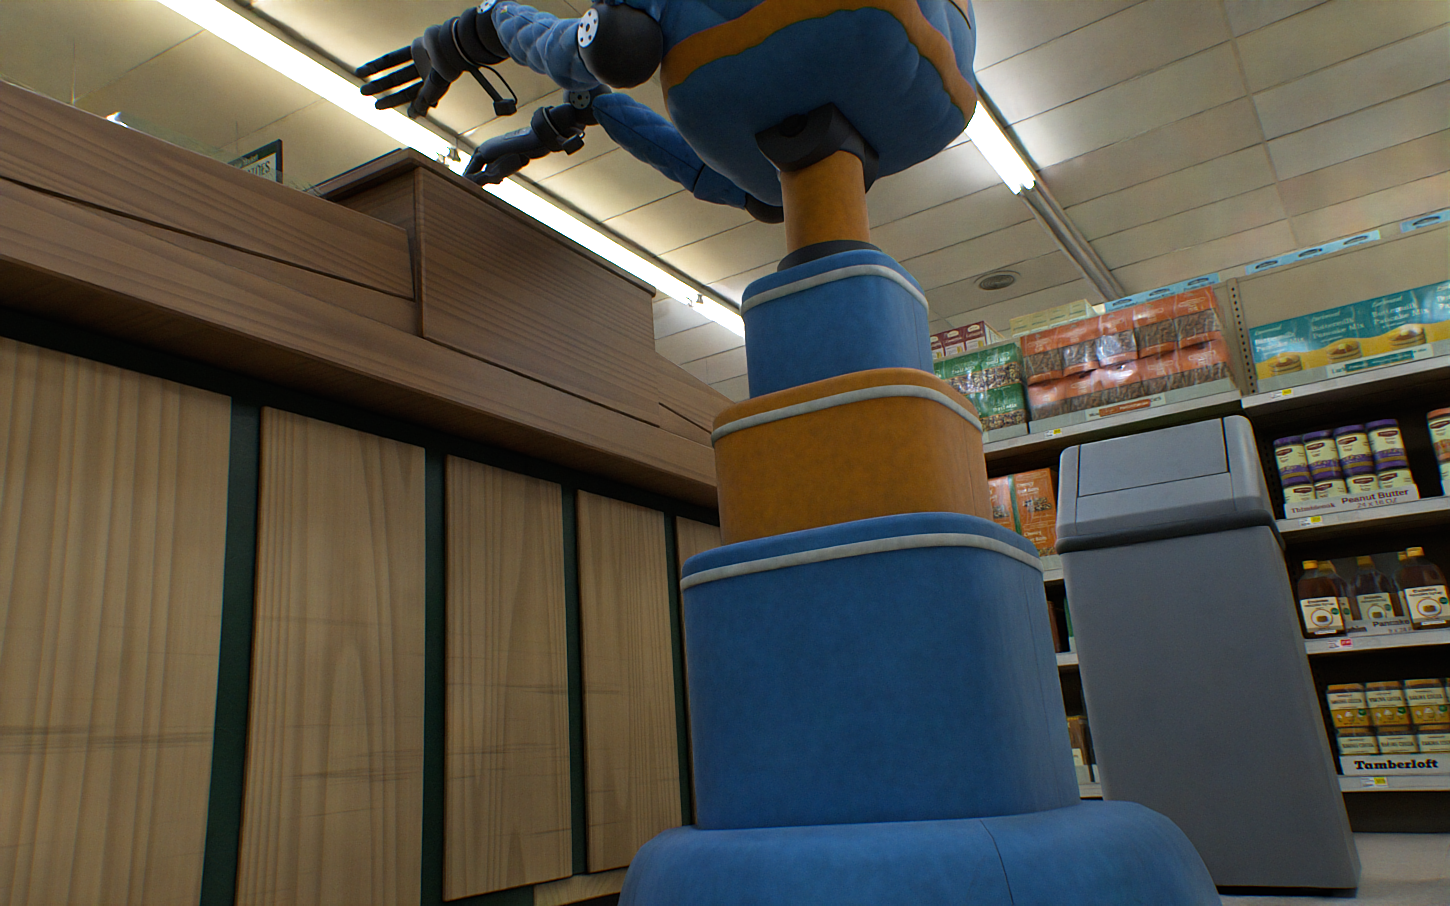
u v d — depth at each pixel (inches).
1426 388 140.24
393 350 47.45
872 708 40.61
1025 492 155.33
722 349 372.98
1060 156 271.48
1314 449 138.63
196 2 196.47
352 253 47.39
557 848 54.90
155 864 38.78
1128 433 155.40
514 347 54.21
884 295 48.05
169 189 40.92
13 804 35.69
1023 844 36.63
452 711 50.77
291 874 42.78
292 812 43.23
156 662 39.96
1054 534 152.24
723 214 284.07
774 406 46.79
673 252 302.37
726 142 53.64
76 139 38.53
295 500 45.90
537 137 65.48
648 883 41.13
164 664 40.18
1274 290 158.79
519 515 57.12
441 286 50.75
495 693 53.24
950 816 38.97
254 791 42.10
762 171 56.31
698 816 44.55
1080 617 84.09
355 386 47.66
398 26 210.14
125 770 38.49
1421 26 238.58
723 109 51.38
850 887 35.98
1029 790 40.73
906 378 45.05
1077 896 35.91
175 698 40.28
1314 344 140.67
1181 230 315.86
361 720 46.55
